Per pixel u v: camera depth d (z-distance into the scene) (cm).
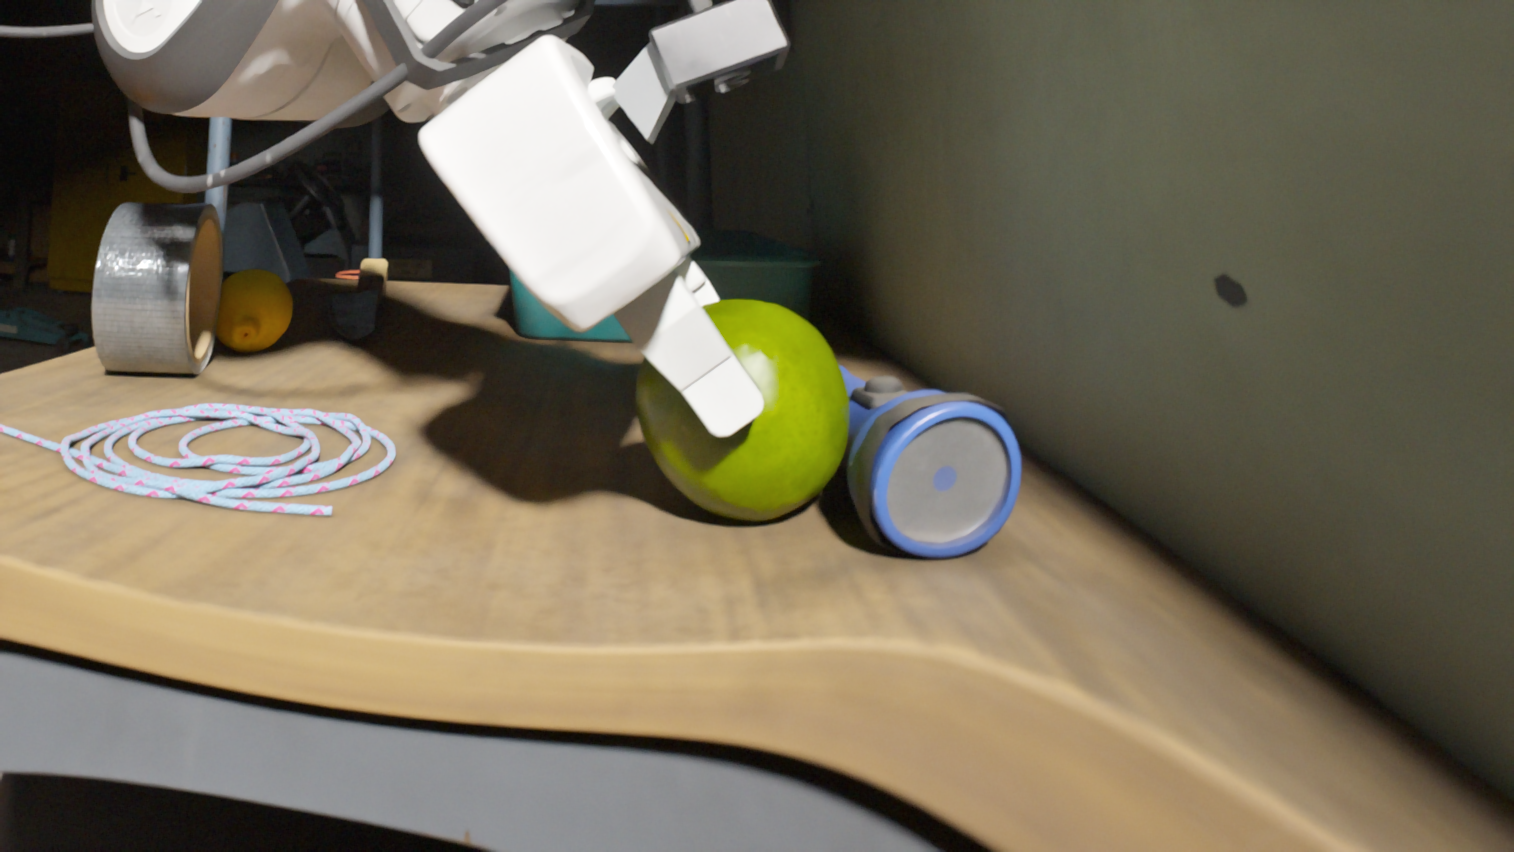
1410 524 19.4
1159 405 23.6
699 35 30.7
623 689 19.5
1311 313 19.4
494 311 73.3
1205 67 21.6
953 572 21.7
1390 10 17.5
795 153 86.5
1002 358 35.9
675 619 21.1
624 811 20.2
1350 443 19.6
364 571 24.9
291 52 37.6
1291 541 21.3
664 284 25.4
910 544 22.5
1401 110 17.5
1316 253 19.0
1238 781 17.6
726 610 21.3
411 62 30.0
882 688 18.4
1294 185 19.2
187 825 35.1
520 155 23.9
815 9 76.3
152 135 684.0
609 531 28.0
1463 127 17.0
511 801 20.7
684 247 25.7
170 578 23.4
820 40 74.7
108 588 22.3
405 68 30.4
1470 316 17.6
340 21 34.7
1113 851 17.6
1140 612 20.9
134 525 27.3
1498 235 17.0
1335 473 20.0
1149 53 24.7
